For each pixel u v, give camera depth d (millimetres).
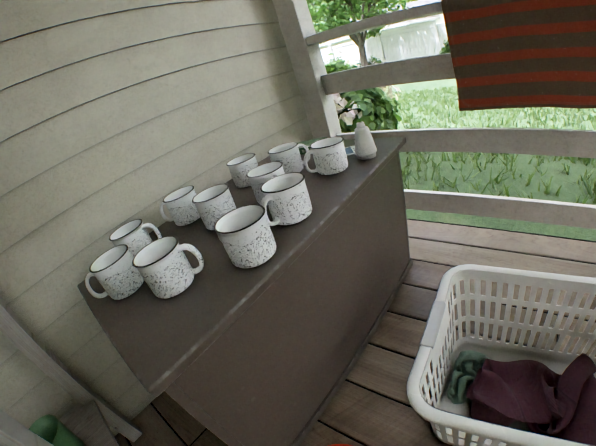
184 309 437
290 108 1235
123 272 497
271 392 538
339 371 755
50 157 588
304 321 592
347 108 2252
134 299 500
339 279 680
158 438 730
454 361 704
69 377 588
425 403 419
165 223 798
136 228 604
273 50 1114
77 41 578
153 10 715
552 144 722
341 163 727
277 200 546
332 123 1235
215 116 955
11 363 533
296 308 566
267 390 528
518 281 573
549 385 506
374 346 848
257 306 482
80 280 680
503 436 320
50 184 599
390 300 959
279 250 508
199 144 927
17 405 534
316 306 619
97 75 641
